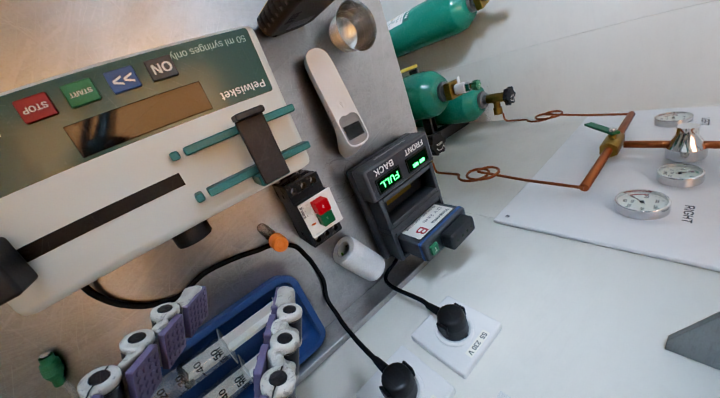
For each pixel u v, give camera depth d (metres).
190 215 0.243
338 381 0.344
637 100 0.714
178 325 0.142
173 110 0.224
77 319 0.246
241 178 0.248
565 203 0.482
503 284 0.388
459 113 0.958
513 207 0.528
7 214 0.173
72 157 0.191
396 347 0.360
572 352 0.277
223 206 0.259
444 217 0.415
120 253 0.215
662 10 0.592
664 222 0.364
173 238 0.251
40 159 0.180
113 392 0.100
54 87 0.180
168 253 0.287
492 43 0.944
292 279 0.344
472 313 0.351
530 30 0.835
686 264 0.307
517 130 0.905
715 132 0.494
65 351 0.242
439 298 0.408
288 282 0.341
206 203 0.249
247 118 0.226
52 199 0.187
